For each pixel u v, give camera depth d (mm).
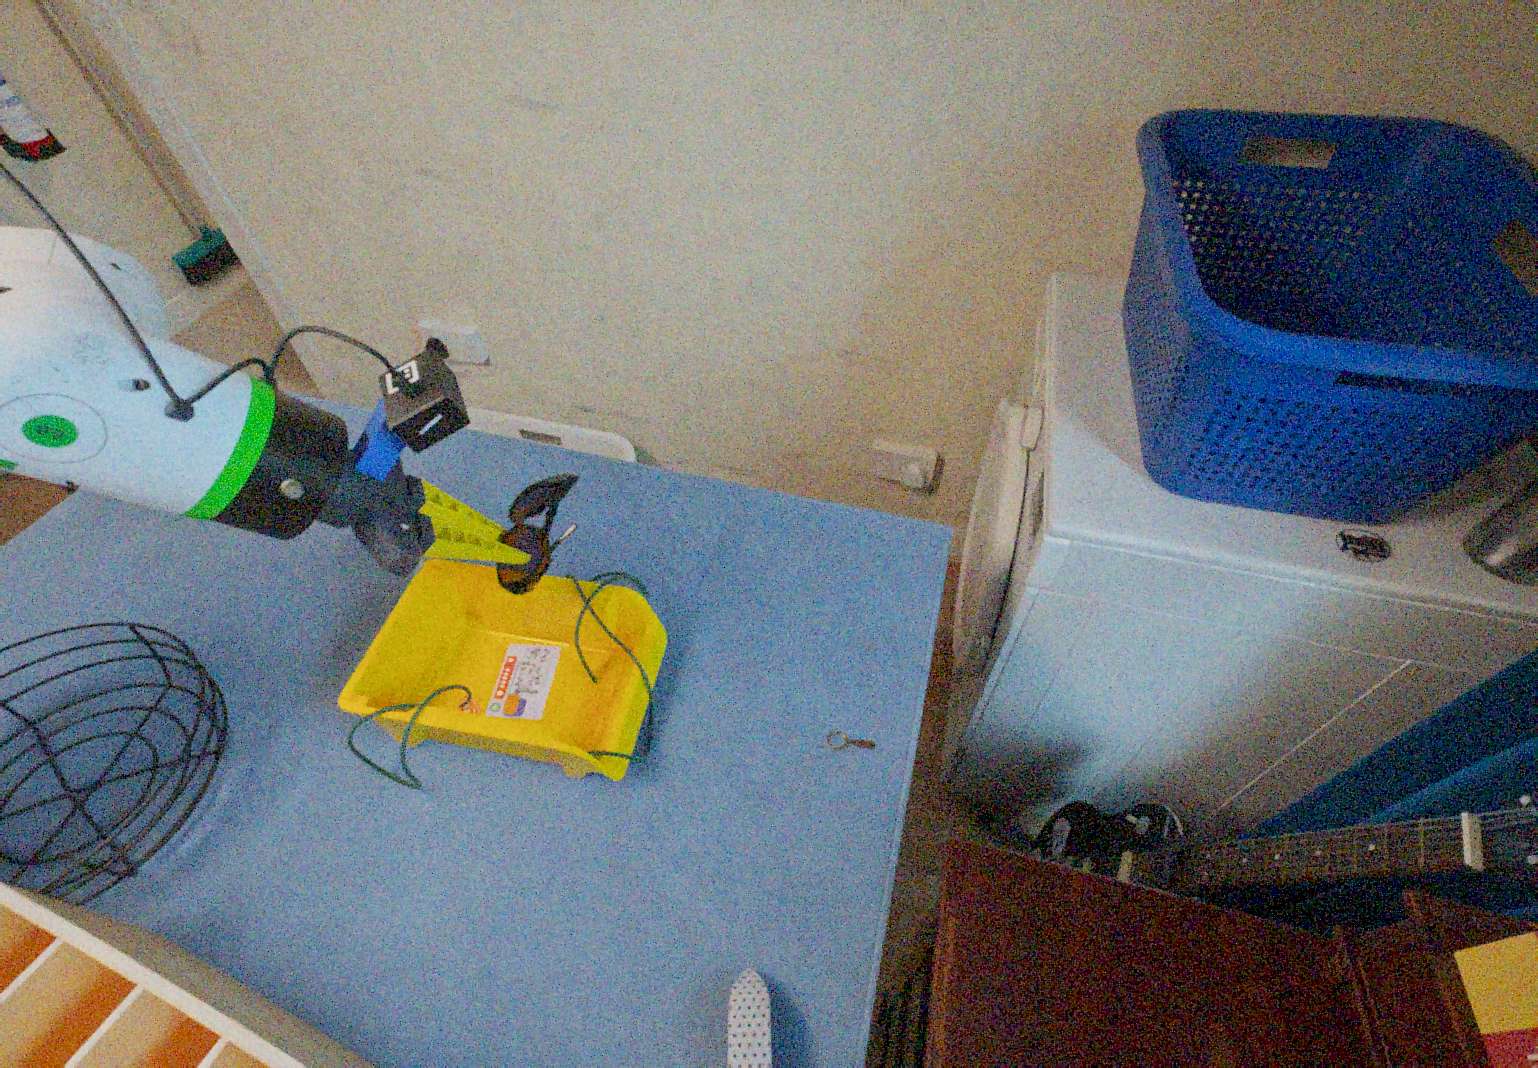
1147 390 927
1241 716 1054
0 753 767
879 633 850
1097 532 868
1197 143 1027
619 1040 598
